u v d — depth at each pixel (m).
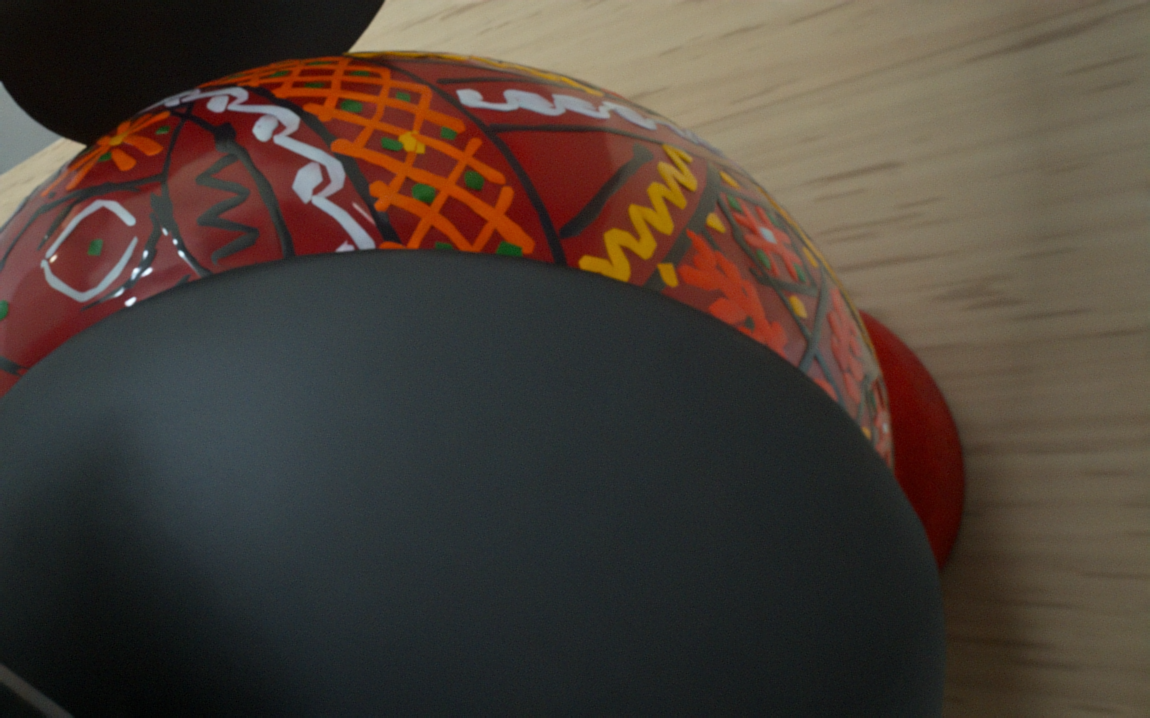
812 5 0.121
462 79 0.067
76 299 0.056
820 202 0.115
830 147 0.116
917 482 0.094
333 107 0.062
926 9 0.110
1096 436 0.090
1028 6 0.102
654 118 0.073
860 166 0.112
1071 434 0.092
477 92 0.065
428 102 0.063
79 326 0.055
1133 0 0.095
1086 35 0.098
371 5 0.097
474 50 0.167
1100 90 0.096
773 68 0.123
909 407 0.096
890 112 0.111
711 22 0.132
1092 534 0.089
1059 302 0.095
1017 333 0.097
